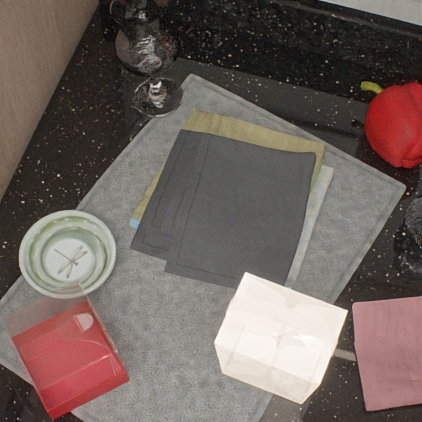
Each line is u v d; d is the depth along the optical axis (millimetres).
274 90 930
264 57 954
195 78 933
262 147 861
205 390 753
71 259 809
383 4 872
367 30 898
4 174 851
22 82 833
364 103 922
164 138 892
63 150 888
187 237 819
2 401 749
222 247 813
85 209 847
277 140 871
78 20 945
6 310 791
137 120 908
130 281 807
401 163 846
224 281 804
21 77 826
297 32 936
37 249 811
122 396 749
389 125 833
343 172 871
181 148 875
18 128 856
